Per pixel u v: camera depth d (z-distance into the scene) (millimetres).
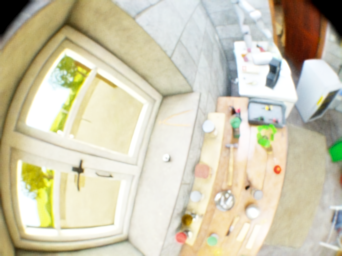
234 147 816
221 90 1116
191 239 628
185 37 448
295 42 579
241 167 753
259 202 612
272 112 673
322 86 339
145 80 591
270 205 557
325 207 448
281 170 542
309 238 465
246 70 843
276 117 648
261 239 506
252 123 753
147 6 216
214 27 934
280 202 1009
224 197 757
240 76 916
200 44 603
